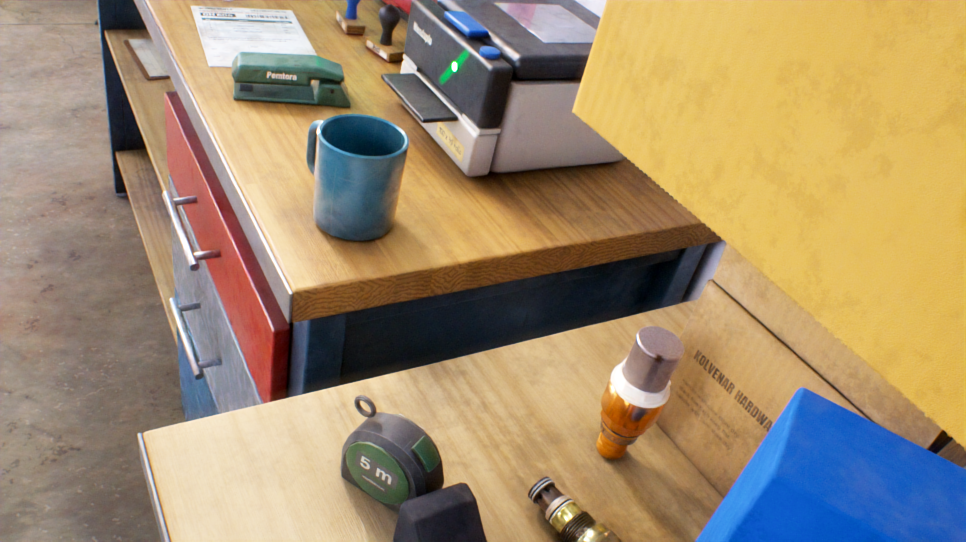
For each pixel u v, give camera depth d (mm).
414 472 501
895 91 242
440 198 808
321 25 1129
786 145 281
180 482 518
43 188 2146
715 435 604
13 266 1872
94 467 1479
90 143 2378
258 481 533
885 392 470
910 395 253
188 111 905
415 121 940
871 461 322
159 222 1885
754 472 350
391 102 968
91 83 2683
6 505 1375
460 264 727
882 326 259
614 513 576
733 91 298
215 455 542
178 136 1020
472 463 587
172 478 520
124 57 1782
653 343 550
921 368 249
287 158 808
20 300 1787
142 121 1568
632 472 613
